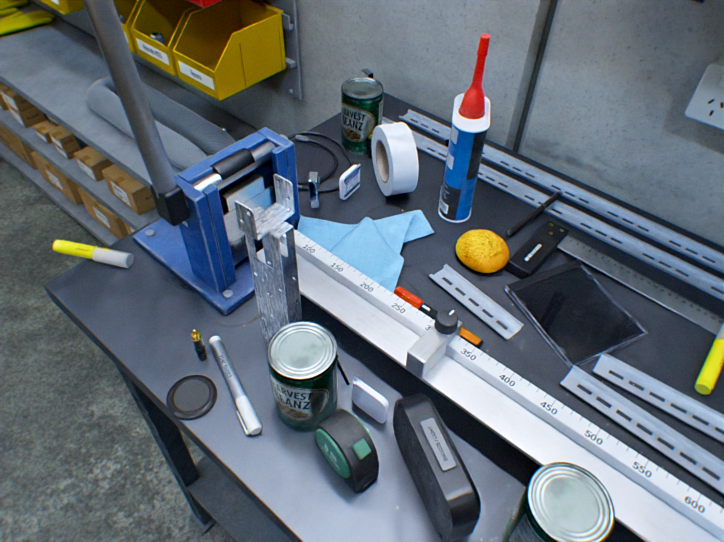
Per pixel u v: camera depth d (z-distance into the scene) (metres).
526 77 0.941
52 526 1.406
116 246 0.824
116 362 0.712
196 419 0.637
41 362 1.734
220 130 1.439
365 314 0.687
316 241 0.821
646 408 0.661
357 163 0.979
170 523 1.417
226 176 0.676
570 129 0.932
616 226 0.882
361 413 0.648
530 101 0.969
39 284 1.952
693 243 0.851
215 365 0.687
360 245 0.804
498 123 1.020
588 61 0.851
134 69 0.536
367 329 0.671
